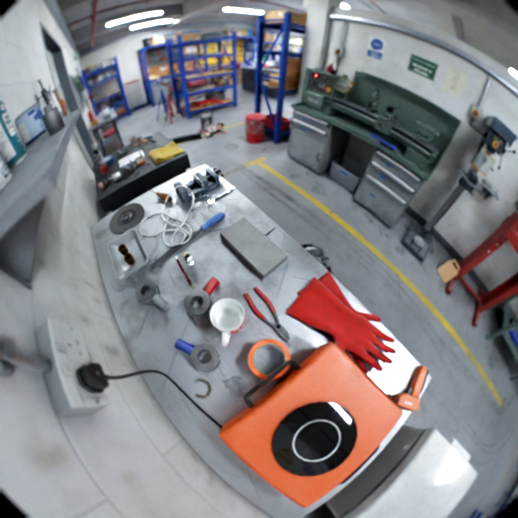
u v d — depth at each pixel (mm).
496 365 957
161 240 677
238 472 301
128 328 497
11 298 134
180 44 2055
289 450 272
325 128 1819
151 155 981
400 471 270
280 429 300
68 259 391
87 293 419
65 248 396
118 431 192
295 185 2204
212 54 2618
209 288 558
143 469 157
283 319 546
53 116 186
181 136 2738
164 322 521
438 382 1034
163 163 962
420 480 210
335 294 582
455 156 1226
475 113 748
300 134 2131
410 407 351
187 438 347
